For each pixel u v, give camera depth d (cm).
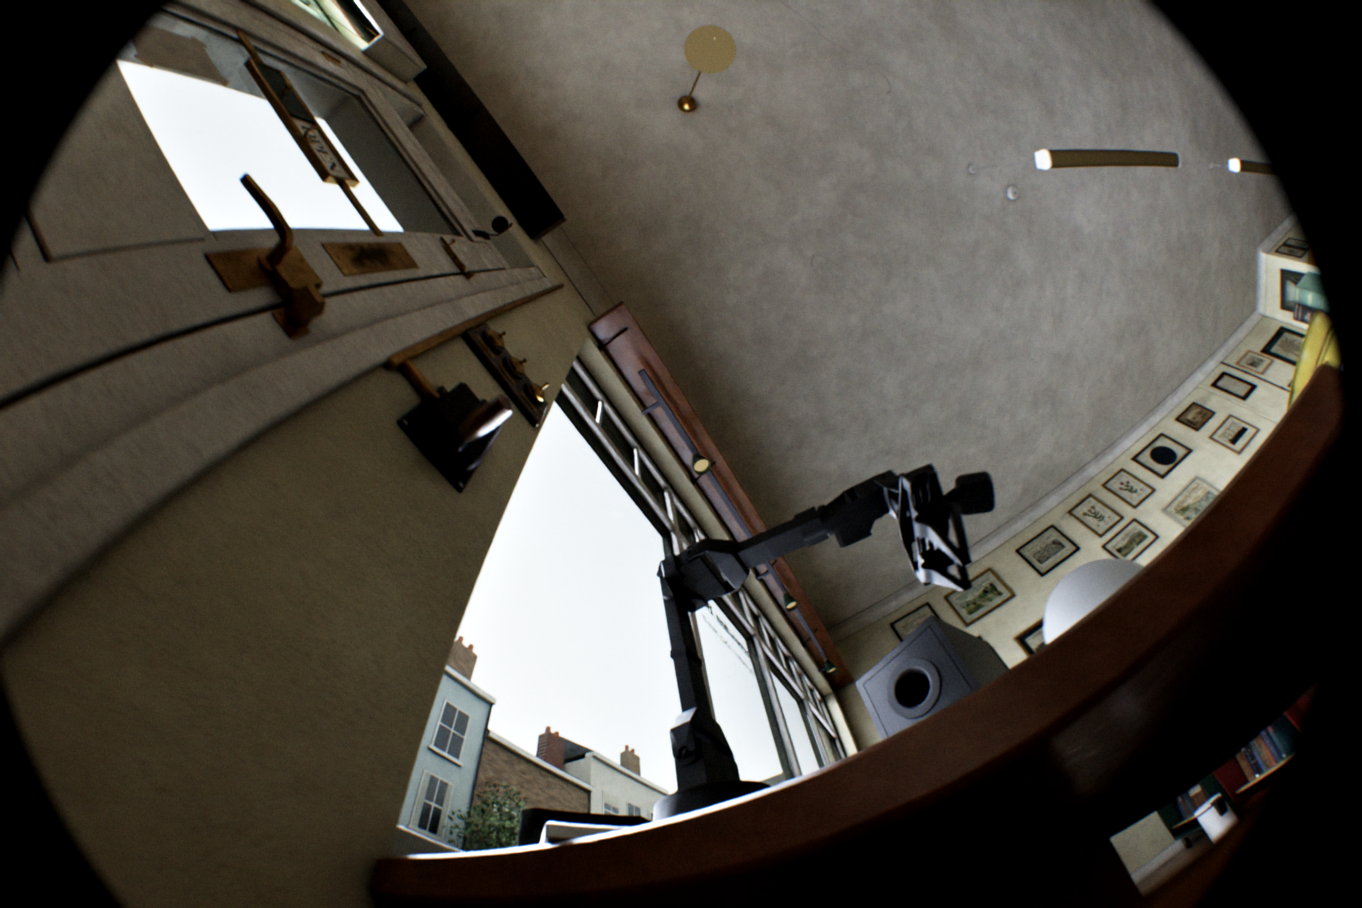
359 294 55.1
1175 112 172.5
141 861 8.2
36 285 11.3
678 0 177.5
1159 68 152.1
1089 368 316.1
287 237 36.9
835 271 272.5
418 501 48.1
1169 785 25.0
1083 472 375.8
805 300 281.9
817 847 12.4
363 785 24.1
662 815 33.8
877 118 218.8
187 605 19.1
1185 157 195.3
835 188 244.2
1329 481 7.2
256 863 13.9
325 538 33.4
